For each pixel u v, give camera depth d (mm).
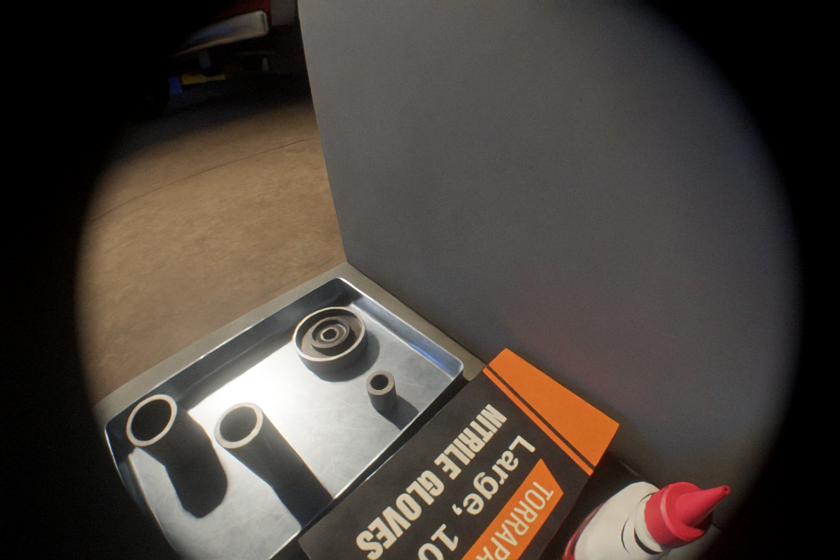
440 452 247
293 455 276
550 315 277
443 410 273
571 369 291
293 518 263
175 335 698
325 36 294
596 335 252
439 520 211
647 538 148
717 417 205
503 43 186
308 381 369
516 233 258
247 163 1523
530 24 169
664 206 171
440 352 373
